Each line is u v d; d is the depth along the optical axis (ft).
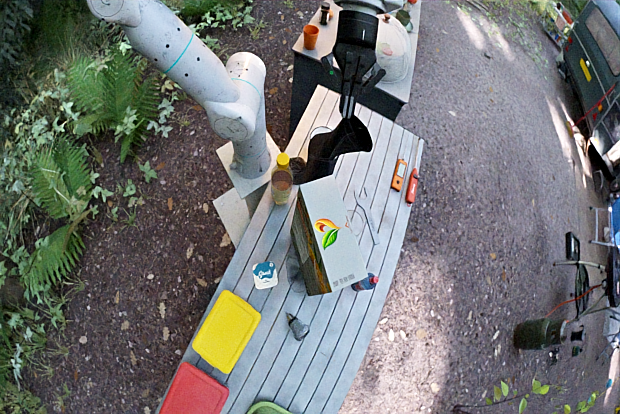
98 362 4.008
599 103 3.854
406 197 2.547
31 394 3.276
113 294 4.618
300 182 2.644
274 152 3.319
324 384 1.932
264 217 2.550
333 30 3.540
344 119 1.514
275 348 2.080
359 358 2.008
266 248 2.434
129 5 1.145
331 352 2.047
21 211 4.884
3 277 3.287
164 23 1.372
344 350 2.048
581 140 6.158
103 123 5.544
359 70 1.341
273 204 2.599
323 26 3.576
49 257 3.958
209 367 2.008
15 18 3.669
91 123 5.276
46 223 5.191
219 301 2.067
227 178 5.602
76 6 6.798
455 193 5.337
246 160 2.919
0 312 3.331
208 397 1.731
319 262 1.464
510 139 5.977
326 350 2.057
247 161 2.936
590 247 4.109
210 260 4.935
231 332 1.971
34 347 3.616
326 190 1.521
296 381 1.955
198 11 7.411
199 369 1.845
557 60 8.396
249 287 2.297
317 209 1.479
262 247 2.438
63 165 4.742
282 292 2.275
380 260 2.354
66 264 4.124
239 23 7.142
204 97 1.790
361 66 1.330
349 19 1.202
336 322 2.152
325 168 1.898
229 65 2.089
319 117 2.989
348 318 2.161
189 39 1.531
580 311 2.568
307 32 3.268
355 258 1.367
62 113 6.122
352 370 1.968
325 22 3.542
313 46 3.295
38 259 3.766
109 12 1.129
